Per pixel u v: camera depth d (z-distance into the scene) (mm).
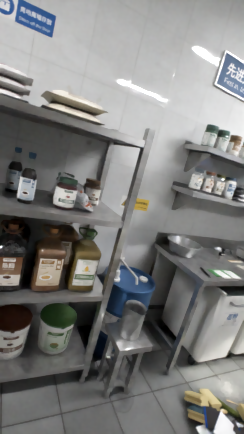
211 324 1706
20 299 1146
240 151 1907
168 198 1930
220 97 1832
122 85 1513
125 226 1252
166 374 1710
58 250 1202
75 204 1240
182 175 1916
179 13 1514
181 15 1522
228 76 1792
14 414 1221
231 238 2396
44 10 1234
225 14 1639
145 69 1539
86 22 1327
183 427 1377
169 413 1439
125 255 1934
